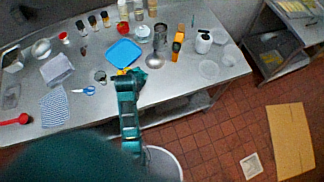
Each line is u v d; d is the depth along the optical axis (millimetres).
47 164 85
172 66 917
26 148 100
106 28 1044
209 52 961
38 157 89
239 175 1448
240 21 1600
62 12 913
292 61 1734
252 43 1851
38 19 872
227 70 909
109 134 1393
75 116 793
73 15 969
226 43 994
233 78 903
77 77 889
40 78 888
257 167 1525
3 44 879
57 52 968
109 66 917
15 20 749
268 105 1762
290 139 1568
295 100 1784
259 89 1851
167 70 906
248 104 1771
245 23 1656
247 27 1738
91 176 89
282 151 1516
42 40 950
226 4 1320
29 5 761
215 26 1056
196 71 904
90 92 850
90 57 945
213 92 1835
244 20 1602
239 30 1749
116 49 965
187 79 883
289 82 1897
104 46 979
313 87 1866
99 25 1059
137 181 103
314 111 1710
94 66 918
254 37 1897
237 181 1423
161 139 1621
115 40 998
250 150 1551
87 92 845
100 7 998
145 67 914
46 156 91
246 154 1536
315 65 2038
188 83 873
